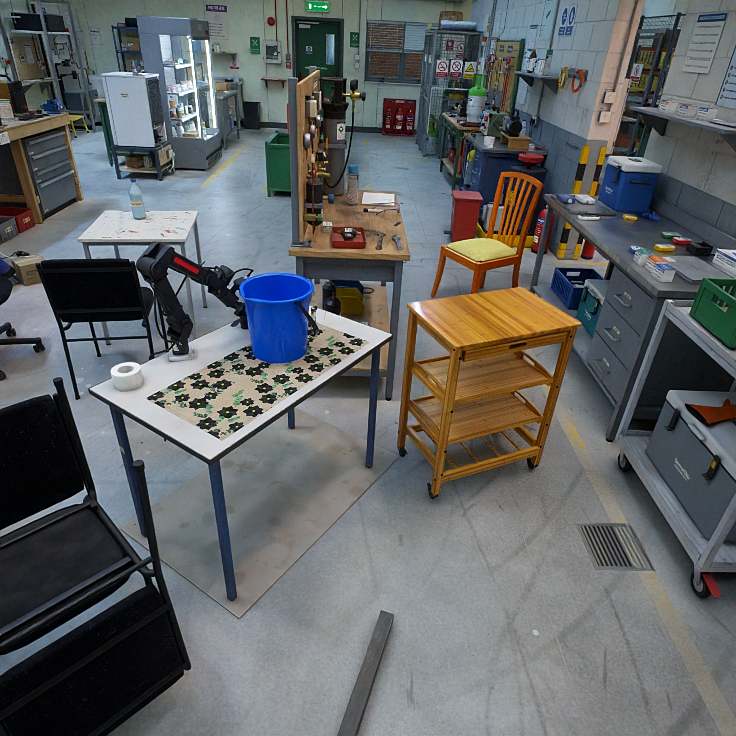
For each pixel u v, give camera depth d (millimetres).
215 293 2078
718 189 3043
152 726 1618
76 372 3240
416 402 2584
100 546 1535
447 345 2135
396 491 2513
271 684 1739
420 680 1773
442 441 2270
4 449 1590
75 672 1352
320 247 2680
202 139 7805
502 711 1703
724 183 2995
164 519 2295
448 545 2256
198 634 1872
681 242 3008
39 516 2284
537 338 2195
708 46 3163
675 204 3448
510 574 2147
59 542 1540
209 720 1640
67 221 5696
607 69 4532
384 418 2994
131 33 11099
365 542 2249
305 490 2482
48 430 1667
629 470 2679
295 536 2251
